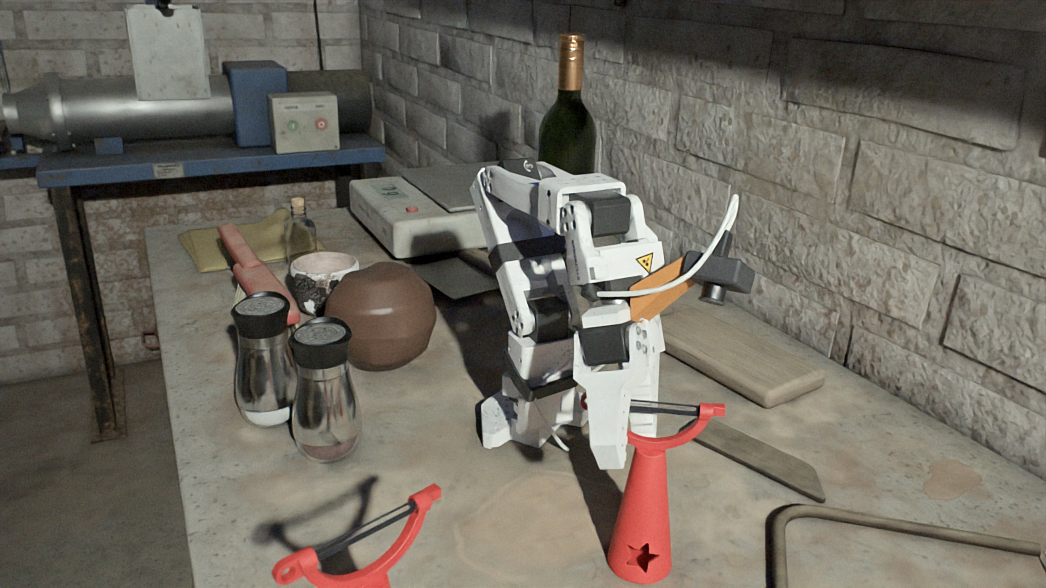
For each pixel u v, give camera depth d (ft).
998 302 2.243
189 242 3.666
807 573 1.812
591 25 3.955
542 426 2.139
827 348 2.851
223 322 2.931
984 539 1.900
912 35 2.381
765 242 3.062
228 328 2.886
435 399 2.472
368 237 3.875
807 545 1.901
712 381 2.642
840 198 2.712
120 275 7.541
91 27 6.737
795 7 2.760
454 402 2.459
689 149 3.398
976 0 2.172
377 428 2.308
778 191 2.973
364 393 2.491
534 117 4.660
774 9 2.860
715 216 3.305
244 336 2.176
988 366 2.313
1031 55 2.073
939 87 2.311
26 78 6.659
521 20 4.626
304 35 7.545
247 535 1.865
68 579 5.152
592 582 1.763
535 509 1.988
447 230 3.541
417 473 2.113
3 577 5.147
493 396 2.400
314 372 2.029
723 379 2.591
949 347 2.419
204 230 3.814
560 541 1.882
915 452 2.289
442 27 5.805
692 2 3.254
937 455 2.279
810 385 2.556
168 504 5.885
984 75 2.185
